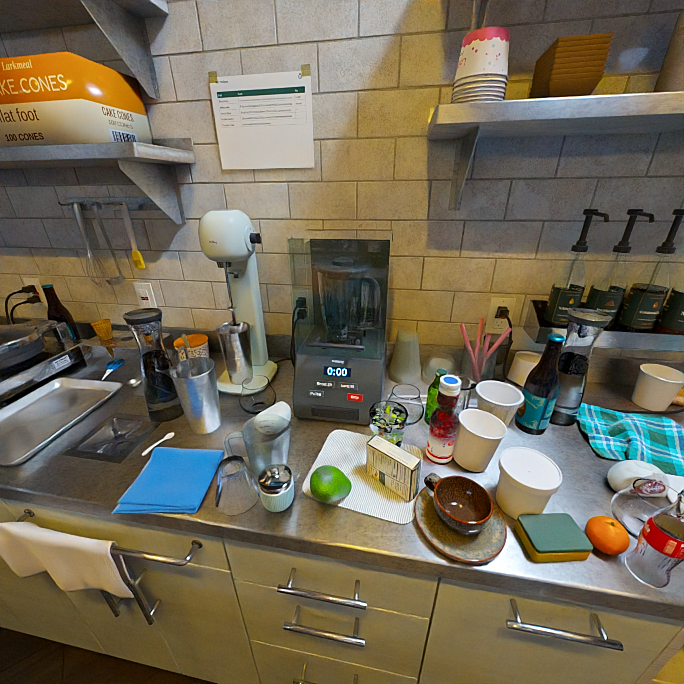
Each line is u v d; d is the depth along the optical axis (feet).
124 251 3.694
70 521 2.355
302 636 2.477
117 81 2.656
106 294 3.994
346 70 2.628
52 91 2.400
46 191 3.548
